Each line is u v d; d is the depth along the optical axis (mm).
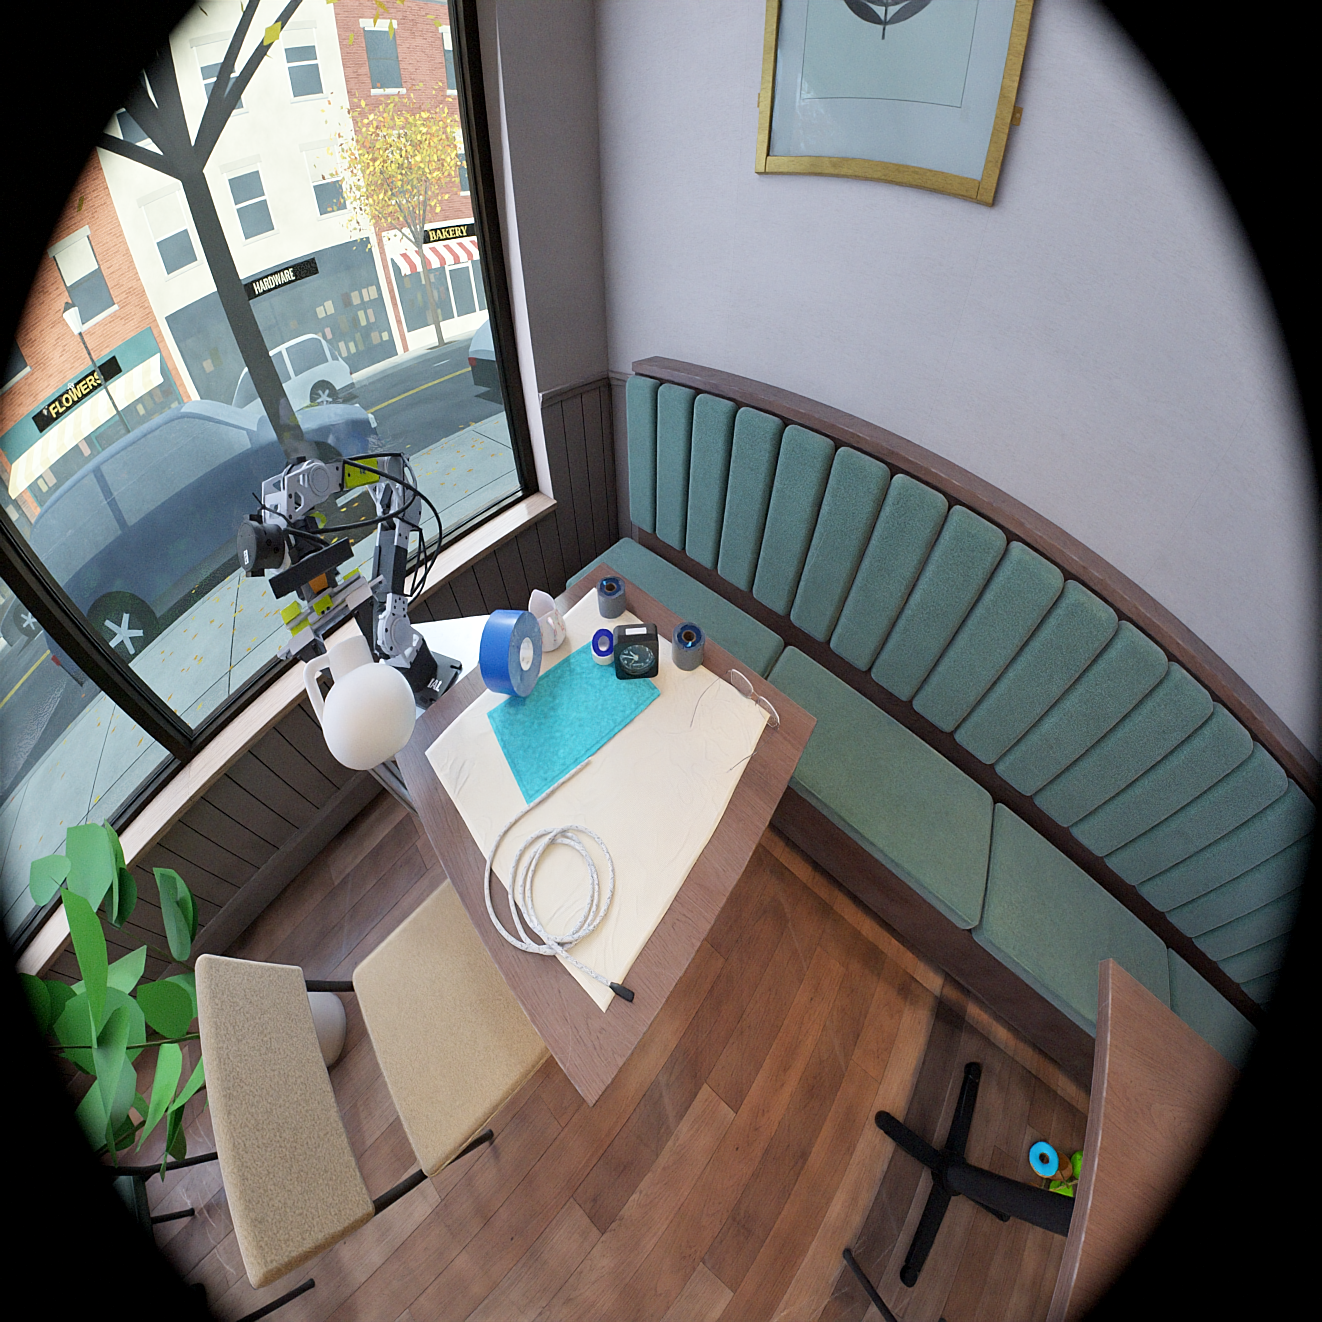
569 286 1099
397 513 496
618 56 668
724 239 846
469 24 496
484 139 717
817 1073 784
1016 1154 510
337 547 404
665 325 1134
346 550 415
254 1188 162
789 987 938
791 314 845
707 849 517
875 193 553
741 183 727
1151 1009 241
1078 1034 500
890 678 964
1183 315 226
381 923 999
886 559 823
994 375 572
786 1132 701
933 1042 774
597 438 1552
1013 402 565
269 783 882
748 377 1036
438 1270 451
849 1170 616
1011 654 664
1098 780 562
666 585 1334
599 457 1614
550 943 423
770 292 850
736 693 686
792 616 1147
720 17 488
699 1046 856
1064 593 530
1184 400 280
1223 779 300
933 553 732
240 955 816
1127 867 533
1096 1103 214
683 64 607
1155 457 364
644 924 454
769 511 1029
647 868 500
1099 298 342
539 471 1477
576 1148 691
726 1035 870
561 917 457
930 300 597
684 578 1359
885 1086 731
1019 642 639
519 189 802
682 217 881
